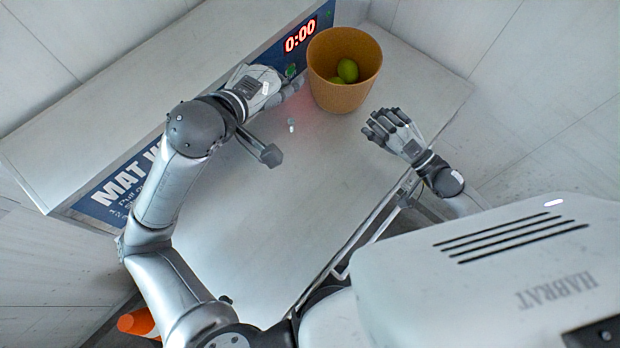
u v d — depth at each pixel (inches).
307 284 28.46
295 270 28.92
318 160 33.28
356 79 34.73
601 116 31.72
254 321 27.22
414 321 5.36
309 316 13.01
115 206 26.85
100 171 23.11
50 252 37.27
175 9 29.62
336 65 36.27
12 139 24.00
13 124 25.16
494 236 7.28
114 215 27.51
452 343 5.10
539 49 31.30
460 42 36.57
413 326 5.33
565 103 33.25
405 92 36.86
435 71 38.13
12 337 41.88
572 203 8.03
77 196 22.96
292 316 14.62
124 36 27.52
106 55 27.38
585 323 5.43
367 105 36.08
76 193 22.68
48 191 22.44
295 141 34.13
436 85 37.32
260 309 27.60
